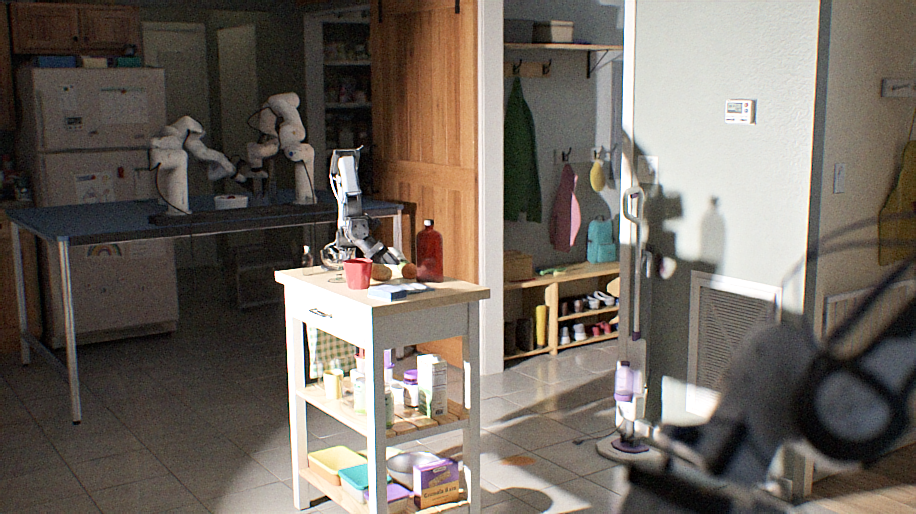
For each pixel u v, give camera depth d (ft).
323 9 20.548
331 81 23.723
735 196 11.954
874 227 12.338
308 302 10.707
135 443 13.843
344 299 9.834
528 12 18.051
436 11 16.766
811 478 11.910
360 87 23.278
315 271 11.217
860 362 3.045
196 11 26.305
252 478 12.573
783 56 11.156
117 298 18.949
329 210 16.637
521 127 17.869
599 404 15.386
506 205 18.019
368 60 23.069
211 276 26.112
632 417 13.137
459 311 10.177
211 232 15.303
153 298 19.364
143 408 15.361
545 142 18.728
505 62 17.835
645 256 12.934
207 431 14.311
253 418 14.864
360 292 10.051
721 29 11.857
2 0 19.283
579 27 18.816
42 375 17.169
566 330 18.409
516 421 14.640
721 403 3.414
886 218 3.749
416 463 11.287
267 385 16.507
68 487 12.320
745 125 11.712
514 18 17.885
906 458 13.038
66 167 18.055
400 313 9.752
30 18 18.681
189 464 13.056
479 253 16.611
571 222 18.890
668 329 13.147
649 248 13.059
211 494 12.084
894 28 11.983
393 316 9.709
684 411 13.060
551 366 17.493
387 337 9.703
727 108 11.795
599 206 19.789
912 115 12.486
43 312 18.978
